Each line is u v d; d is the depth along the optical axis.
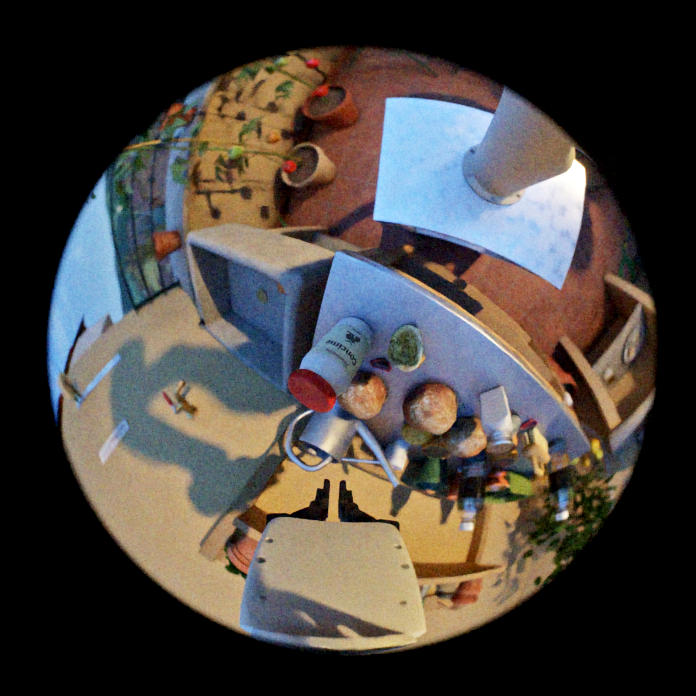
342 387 0.188
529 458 0.192
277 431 0.475
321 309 0.270
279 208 0.872
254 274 0.504
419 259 0.696
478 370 0.215
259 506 0.303
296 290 0.284
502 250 0.211
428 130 0.123
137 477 0.150
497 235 0.200
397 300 0.212
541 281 0.561
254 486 0.306
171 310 0.591
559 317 0.578
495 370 0.202
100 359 0.227
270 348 0.627
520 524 0.318
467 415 0.273
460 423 0.273
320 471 0.434
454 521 0.373
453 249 0.740
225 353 0.582
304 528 0.077
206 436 0.369
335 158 0.621
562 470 0.127
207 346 0.567
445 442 0.281
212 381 0.490
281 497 0.344
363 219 0.832
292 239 0.404
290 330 0.349
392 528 0.082
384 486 0.447
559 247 0.135
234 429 0.424
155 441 0.263
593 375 0.305
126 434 0.200
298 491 0.372
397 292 0.206
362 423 0.379
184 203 0.332
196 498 0.234
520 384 0.191
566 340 0.565
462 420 0.272
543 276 0.187
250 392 0.526
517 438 0.247
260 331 0.665
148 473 0.187
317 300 0.367
